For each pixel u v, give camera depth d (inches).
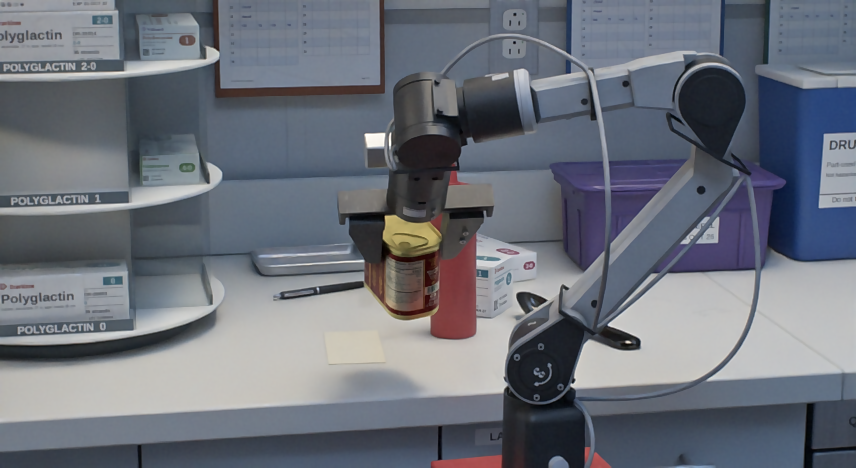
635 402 69.50
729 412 71.72
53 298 71.71
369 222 64.04
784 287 84.55
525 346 59.71
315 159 92.06
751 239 87.44
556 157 94.67
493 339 75.41
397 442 69.13
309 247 90.36
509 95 58.60
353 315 79.24
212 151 90.89
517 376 59.93
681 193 58.81
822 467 73.80
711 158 57.71
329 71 90.27
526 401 60.15
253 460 68.10
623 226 86.14
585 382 69.34
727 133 57.47
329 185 91.26
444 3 91.65
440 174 60.49
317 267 86.71
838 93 87.64
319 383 69.11
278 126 91.29
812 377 70.81
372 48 90.48
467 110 58.77
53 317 71.88
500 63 92.79
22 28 68.96
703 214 58.96
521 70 59.23
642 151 95.57
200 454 67.62
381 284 67.63
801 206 89.01
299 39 89.64
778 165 90.83
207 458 67.72
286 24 89.36
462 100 59.10
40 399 67.00
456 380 69.56
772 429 72.28
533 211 93.80
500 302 79.54
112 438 65.57
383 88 91.02
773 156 91.36
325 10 89.61
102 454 66.85
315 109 91.48
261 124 91.09
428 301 67.15
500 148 93.94
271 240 91.29
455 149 59.26
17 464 66.27
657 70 57.92
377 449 69.02
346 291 83.54
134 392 67.90
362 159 92.56
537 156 94.45
